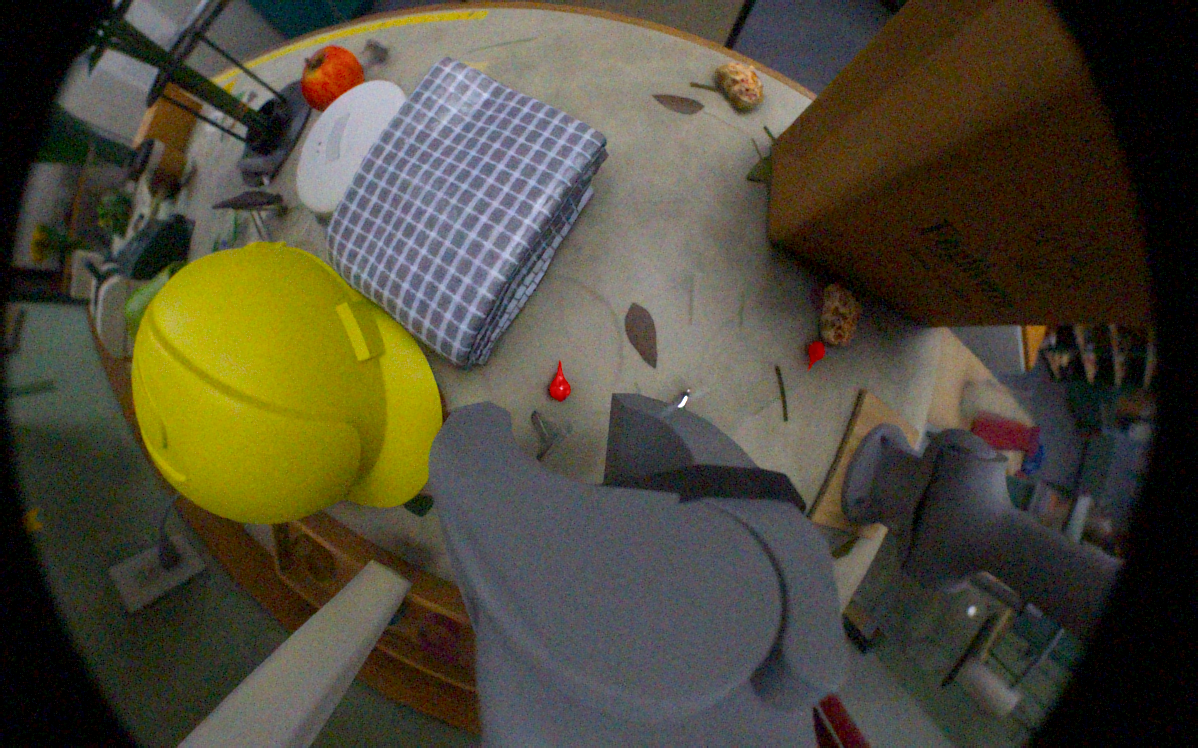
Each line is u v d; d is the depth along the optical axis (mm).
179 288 81
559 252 225
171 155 174
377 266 160
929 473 134
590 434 230
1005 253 67
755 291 222
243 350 103
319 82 164
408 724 161
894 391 222
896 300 202
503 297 179
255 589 190
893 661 260
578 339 227
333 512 242
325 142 185
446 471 64
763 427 227
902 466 169
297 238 229
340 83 180
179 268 187
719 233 221
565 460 232
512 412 231
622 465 119
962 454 109
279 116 202
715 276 223
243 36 600
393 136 151
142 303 144
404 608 228
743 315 223
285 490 115
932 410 318
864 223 135
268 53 217
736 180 218
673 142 218
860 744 58
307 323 143
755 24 1021
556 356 228
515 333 228
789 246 208
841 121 119
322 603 219
